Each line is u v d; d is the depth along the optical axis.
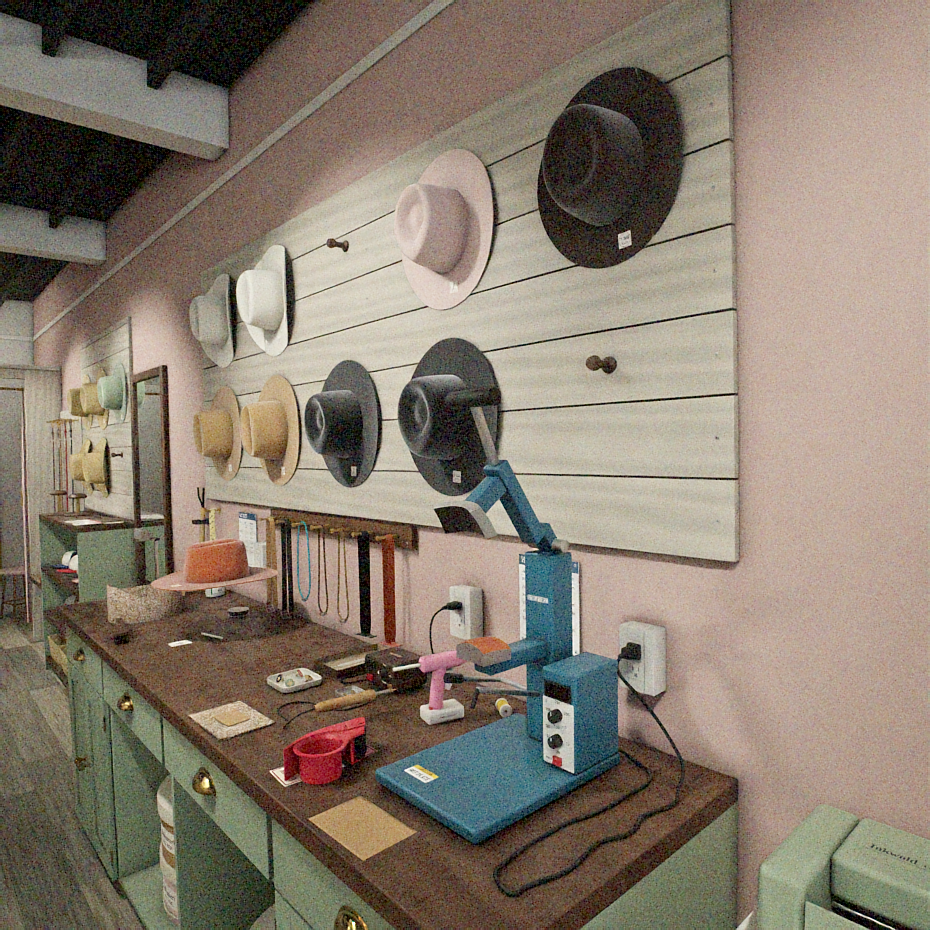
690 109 1.129
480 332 1.543
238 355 2.577
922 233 0.898
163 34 2.277
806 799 1.038
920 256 0.901
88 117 2.358
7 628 5.604
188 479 3.104
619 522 1.269
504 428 1.494
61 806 2.734
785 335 1.044
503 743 1.219
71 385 5.002
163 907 1.960
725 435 1.103
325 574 2.056
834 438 0.995
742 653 1.113
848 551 0.984
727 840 1.097
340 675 1.665
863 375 0.961
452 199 1.533
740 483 1.108
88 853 2.405
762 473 1.079
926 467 0.905
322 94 2.076
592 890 0.844
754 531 1.092
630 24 1.235
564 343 1.356
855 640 0.980
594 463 1.309
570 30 1.342
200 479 2.986
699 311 1.131
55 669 4.222
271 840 1.181
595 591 1.343
